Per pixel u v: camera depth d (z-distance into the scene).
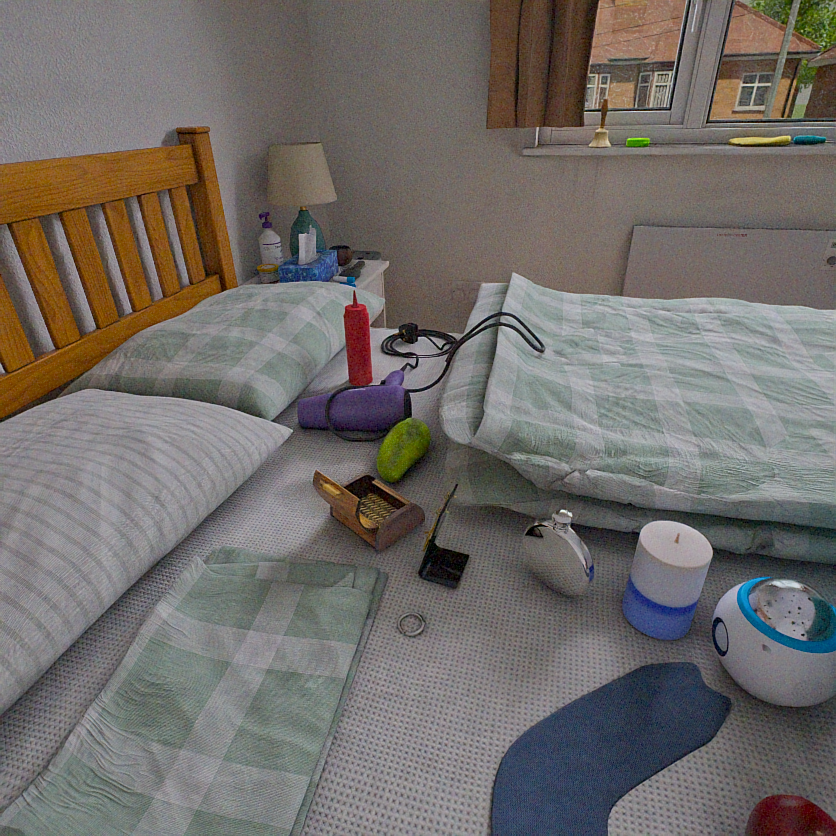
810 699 0.503
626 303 1.267
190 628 0.619
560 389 0.864
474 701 0.558
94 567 0.602
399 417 0.964
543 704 0.553
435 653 0.607
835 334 1.088
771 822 0.382
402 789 0.487
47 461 0.695
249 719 0.531
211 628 0.625
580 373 0.946
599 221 2.180
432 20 1.987
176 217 1.413
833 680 0.495
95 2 1.174
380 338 1.429
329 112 2.226
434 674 0.585
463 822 0.463
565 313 1.220
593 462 0.715
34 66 1.057
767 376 0.943
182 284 1.540
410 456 0.878
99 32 1.191
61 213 1.087
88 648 0.619
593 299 1.299
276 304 1.223
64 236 1.159
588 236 2.218
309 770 0.484
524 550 0.692
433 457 0.936
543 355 1.026
